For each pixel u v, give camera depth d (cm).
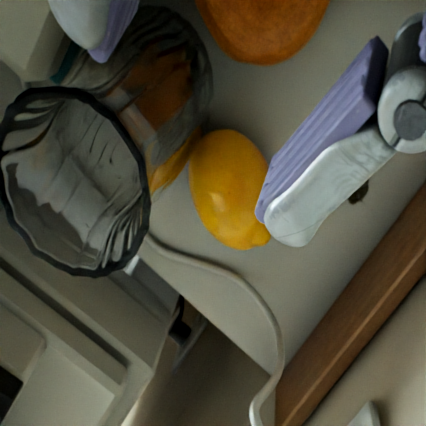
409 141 9.8
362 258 47.7
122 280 51.1
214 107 42.9
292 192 11.3
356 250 47.4
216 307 49.7
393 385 37.9
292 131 43.5
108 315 46.7
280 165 11.9
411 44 9.6
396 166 44.6
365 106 9.7
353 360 43.7
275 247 47.4
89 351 43.2
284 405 47.8
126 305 49.3
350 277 48.4
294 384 48.1
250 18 37.3
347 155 10.3
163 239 47.1
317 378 44.6
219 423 66.9
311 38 41.0
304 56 41.4
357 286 46.4
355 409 40.7
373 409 36.7
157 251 47.0
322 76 42.0
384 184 45.2
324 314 49.9
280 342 42.7
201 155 39.9
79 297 45.4
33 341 39.8
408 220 44.0
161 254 47.7
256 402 33.9
